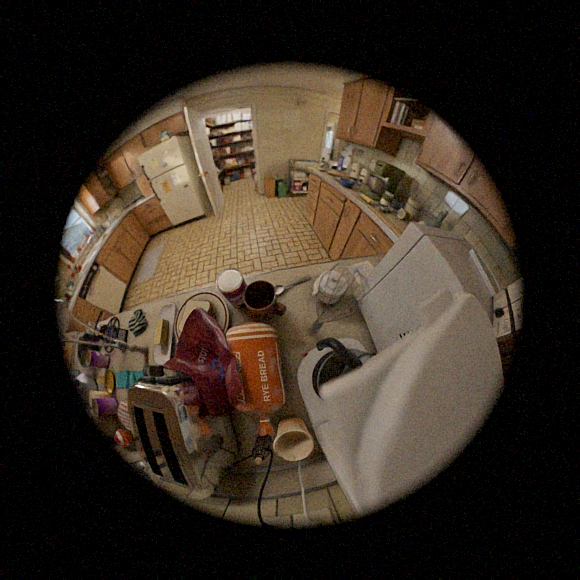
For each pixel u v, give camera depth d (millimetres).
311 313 392
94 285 652
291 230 1956
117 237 1022
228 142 2088
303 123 1307
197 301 354
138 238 1544
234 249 1740
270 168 2136
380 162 614
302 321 380
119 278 1140
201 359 302
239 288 308
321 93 689
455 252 138
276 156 1911
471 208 283
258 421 248
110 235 872
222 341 268
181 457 71
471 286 100
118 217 1007
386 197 736
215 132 1837
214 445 132
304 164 1900
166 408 108
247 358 247
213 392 214
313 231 1968
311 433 235
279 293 414
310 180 1417
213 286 422
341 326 375
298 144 1729
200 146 1018
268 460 190
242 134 2173
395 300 241
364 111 401
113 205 953
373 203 799
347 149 3318
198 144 947
